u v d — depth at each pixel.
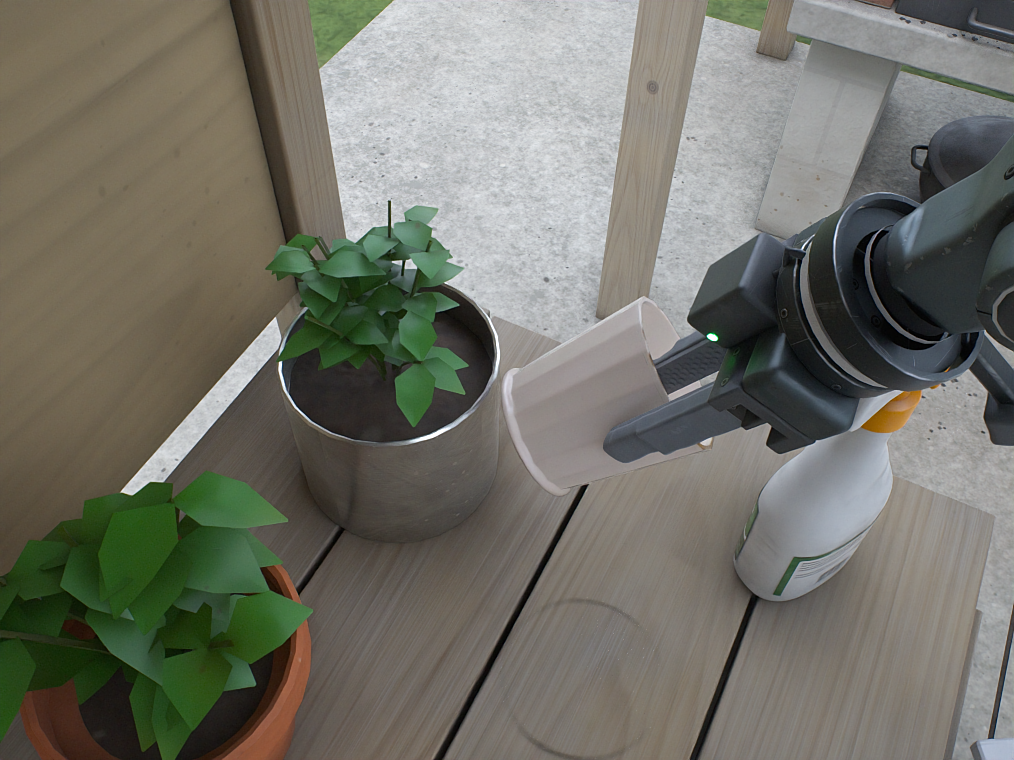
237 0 0.536
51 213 0.476
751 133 2.217
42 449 0.536
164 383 0.618
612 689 0.545
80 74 0.460
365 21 2.481
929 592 0.585
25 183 0.455
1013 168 0.265
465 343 0.585
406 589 0.582
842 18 1.544
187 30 0.515
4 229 0.454
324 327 0.494
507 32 2.458
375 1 2.540
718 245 1.987
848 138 1.761
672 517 0.615
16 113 0.435
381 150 2.161
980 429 1.707
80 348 0.533
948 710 0.541
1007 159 0.273
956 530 0.612
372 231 0.519
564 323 1.849
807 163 1.840
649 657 0.557
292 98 0.601
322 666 0.551
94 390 0.557
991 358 0.339
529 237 1.994
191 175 0.564
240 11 0.542
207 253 0.607
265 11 0.545
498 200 2.063
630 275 1.726
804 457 0.505
